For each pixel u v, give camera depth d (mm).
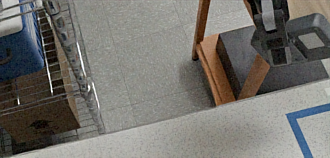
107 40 1752
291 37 417
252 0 392
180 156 595
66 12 1876
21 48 1006
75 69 944
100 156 631
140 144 620
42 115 1300
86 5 1859
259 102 592
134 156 616
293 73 1222
